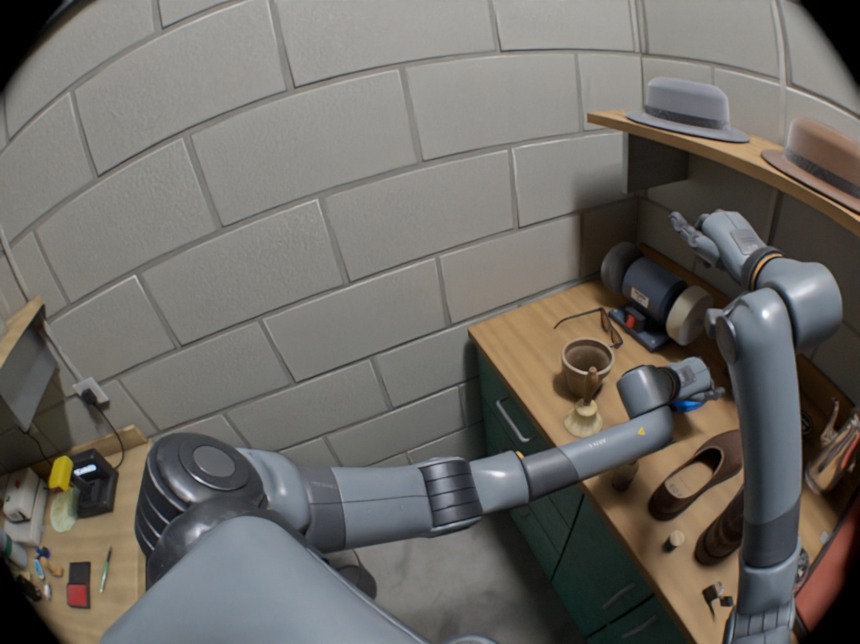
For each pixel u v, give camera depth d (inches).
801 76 15.18
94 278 25.15
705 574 17.45
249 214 28.65
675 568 18.65
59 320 24.95
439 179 33.02
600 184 39.23
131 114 20.20
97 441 31.95
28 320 20.34
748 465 9.79
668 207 38.47
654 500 21.88
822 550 13.21
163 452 8.54
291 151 27.28
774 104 19.71
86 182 21.00
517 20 26.60
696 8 21.44
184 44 19.17
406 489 14.65
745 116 23.49
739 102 23.35
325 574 6.04
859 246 16.13
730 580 16.28
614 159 38.04
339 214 31.58
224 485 8.80
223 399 36.81
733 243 12.98
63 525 24.81
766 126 21.75
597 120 29.58
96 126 19.14
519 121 32.33
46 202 19.65
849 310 18.73
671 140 22.97
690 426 26.93
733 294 33.07
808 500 17.59
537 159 35.07
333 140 28.04
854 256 16.99
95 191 21.79
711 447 24.41
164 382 33.08
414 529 14.47
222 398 36.70
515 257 40.55
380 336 39.79
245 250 30.07
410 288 38.02
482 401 48.84
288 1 20.42
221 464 9.48
